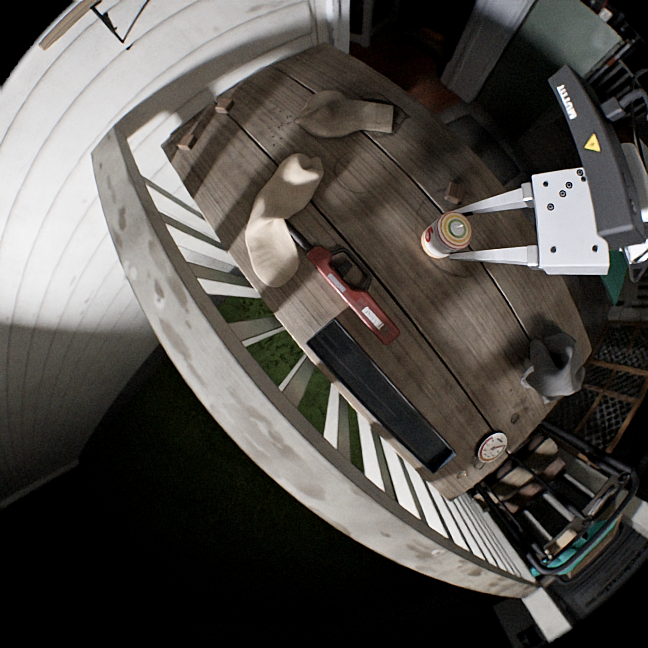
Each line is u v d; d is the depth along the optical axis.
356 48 1.170
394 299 0.363
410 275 0.355
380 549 0.227
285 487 0.230
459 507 0.634
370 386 0.350
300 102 0.361
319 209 0.359
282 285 0.355
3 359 0.196
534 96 0.770
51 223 0.250
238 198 0.358
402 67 1.165
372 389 0.350
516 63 0.677
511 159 1.147
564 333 0.326
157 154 0.389
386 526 0.229
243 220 0.357
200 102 0.358
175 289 0.234
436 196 0.357
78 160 0.222
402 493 0.407
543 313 0.354
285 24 0.280
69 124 0.151
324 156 0.359
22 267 0.211
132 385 1.397
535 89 0.725
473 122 1.150
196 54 0.242
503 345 0.353
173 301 0.234
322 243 0.356
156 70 0.212
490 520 0.766
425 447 0.348
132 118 0.264
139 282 0.235
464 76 0.984
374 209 0.357
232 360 0.233
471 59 0.832
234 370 0.233
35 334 0.336
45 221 0.231
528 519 0.621
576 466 0.636
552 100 0.689
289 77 0.371
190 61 0.249
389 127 0.356
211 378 0.233
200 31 0.196
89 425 1.082
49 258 0.289
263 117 0.361
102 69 0.123
